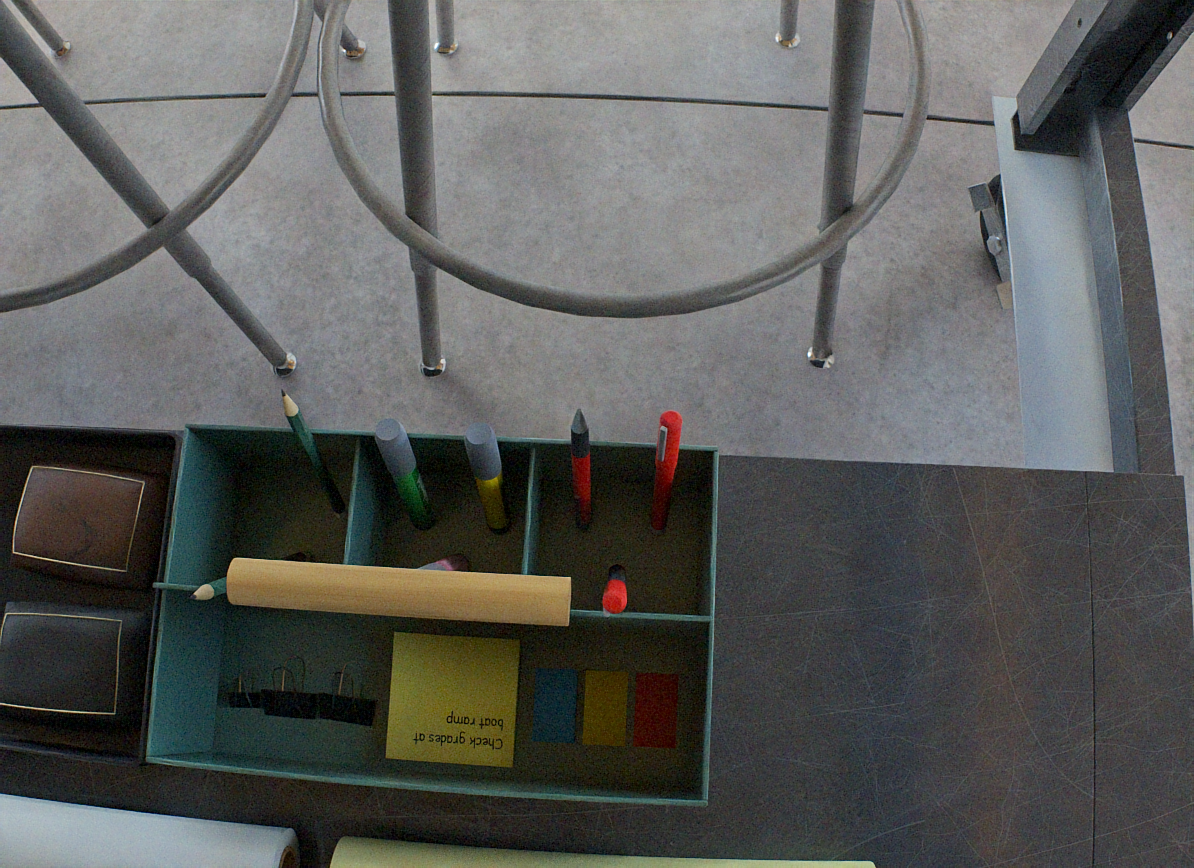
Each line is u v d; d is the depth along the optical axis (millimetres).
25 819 542
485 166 975
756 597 622
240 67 1011
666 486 564
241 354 929
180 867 531
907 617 617
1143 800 586
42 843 534
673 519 630
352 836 562
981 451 900
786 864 548
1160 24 658
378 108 994
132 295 946
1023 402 743
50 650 586
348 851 540
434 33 1017
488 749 587
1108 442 735
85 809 553
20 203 976
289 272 950
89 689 581
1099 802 586
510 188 969
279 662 610
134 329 937
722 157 975
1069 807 586
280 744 597
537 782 569
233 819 589
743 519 634
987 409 910
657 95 994
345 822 589
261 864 533
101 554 602
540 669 600
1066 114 784
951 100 993
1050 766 593
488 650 602
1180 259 948
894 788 592
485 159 977
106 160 625
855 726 601
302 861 583
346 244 956
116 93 1007
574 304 669
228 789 594
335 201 968
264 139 712
